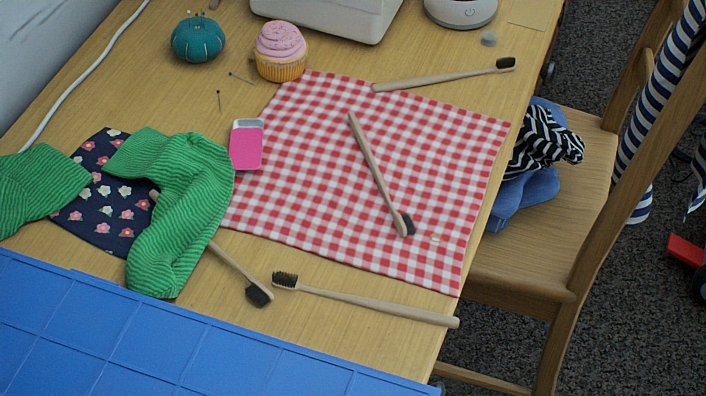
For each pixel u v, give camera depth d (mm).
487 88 1173
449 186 1060
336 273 975
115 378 852
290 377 865
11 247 976
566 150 1412
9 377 844
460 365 1821
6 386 836
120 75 1159
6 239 983
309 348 887
